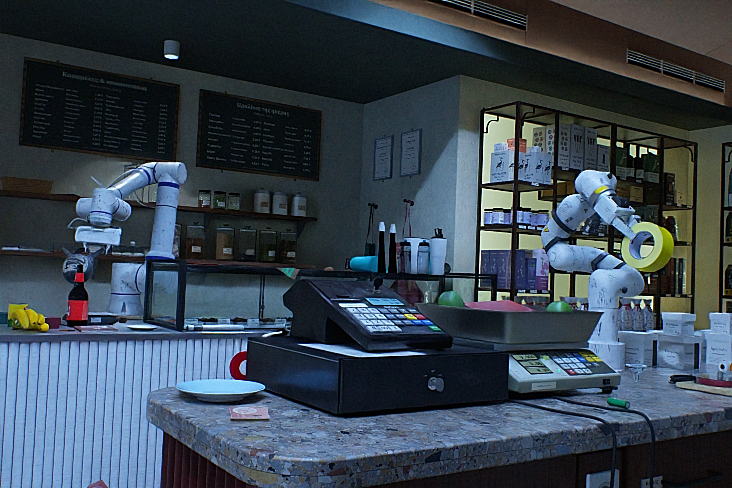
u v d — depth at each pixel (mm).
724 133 5923
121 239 4646
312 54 4444
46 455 2873
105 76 4592
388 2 4027
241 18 3855
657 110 5504
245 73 4939
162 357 3140
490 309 1683
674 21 5191
